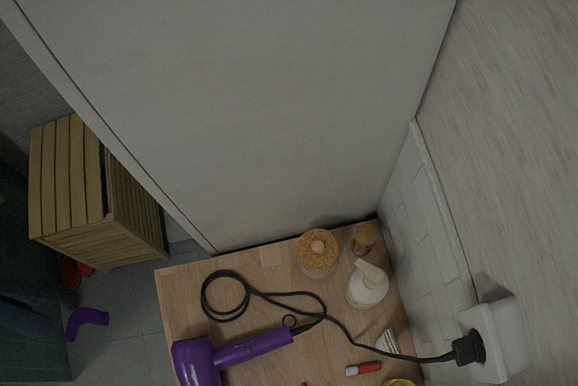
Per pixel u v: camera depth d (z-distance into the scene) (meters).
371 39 0.378
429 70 0.447
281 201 0.711
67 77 0.314
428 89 0.494
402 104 0.506
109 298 1.668
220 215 0.702
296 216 0.803
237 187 0.615
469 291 0.482
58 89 0.323
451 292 0.548
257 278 0.863
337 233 0.893
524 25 0.273
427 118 0.522
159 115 0.405
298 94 0.436
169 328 0.828
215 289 0.856
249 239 0.868
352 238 0.889
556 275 0.306
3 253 1.309
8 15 0.230
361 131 0.547
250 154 0.532
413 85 0.470
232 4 0.298
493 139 0.371
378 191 0.785
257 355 0.770
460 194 0.476
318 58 0.387
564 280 0.295
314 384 0.791
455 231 0.507
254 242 0.897
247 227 0.794
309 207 0.774
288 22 0.333
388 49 0.397
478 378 0.409
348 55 0.393
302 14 0.328
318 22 0.341
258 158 0.547
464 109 0.415
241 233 0.819
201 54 0.341
